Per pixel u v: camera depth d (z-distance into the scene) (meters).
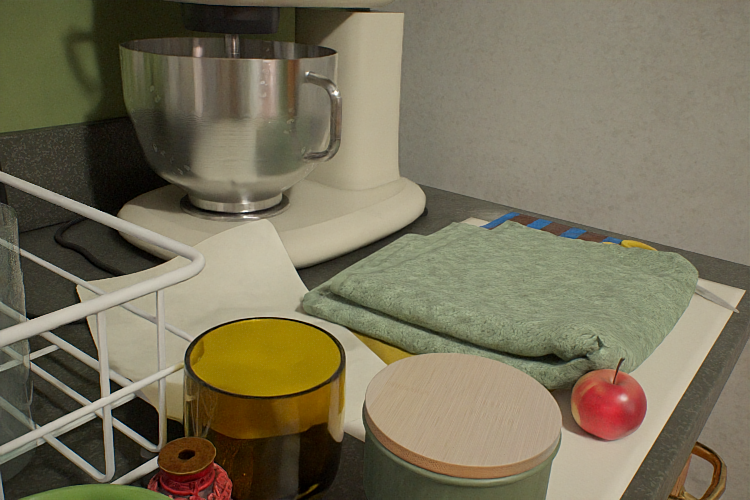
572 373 0.437
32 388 0.435
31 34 0.659
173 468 0.266
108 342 0.489
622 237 0.770
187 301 0.557
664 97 0.756
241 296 0.568
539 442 0.261
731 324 0.576
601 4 0.770
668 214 0.787
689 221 0.775
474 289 0.534
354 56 0.717
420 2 0.909
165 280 0.307
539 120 0.851
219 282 0.576
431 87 0.933
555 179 0.859
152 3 0.754
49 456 0.375
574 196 0.850
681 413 0.448
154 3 0.756
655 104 0.764
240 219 0.643
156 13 0.762
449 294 0.519
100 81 0.729
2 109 0.655
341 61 0.723
